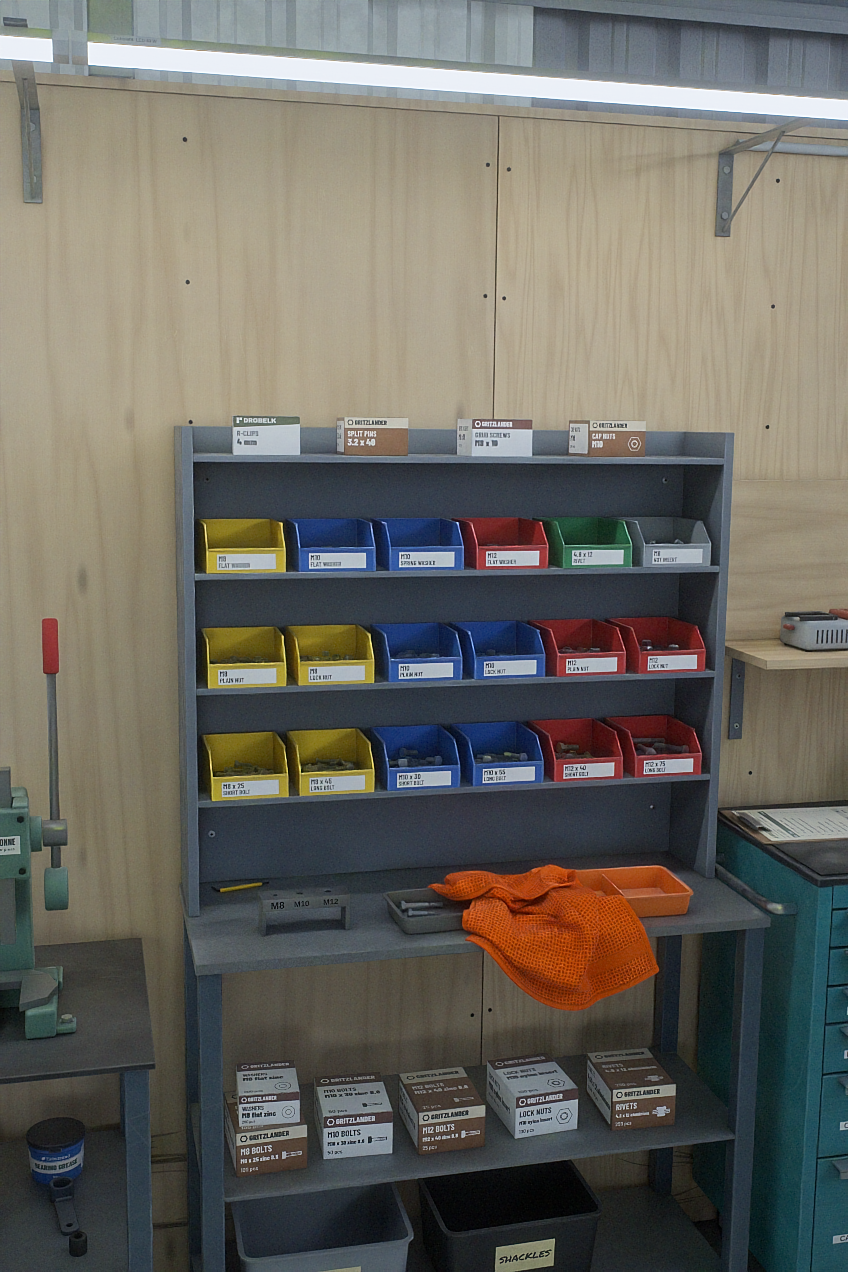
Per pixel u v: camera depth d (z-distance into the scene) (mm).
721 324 2833
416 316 2677
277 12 2791
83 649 2619
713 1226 3141
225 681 2492
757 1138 2776
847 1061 2589
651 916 2573
